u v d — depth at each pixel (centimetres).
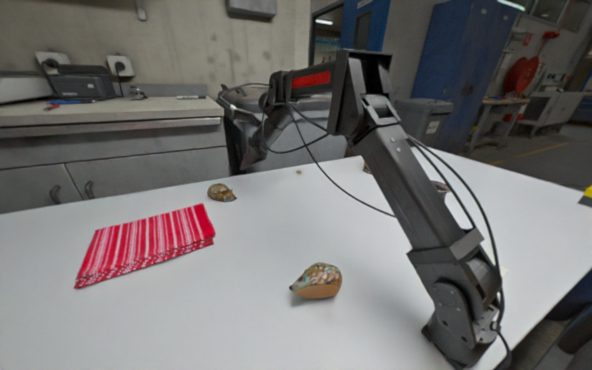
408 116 243.3
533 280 38.3
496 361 27.0
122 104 78.9
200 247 42.9
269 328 30.0
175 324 30.3
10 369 25.3
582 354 76.8
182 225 48.6
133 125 65.4
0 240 44.7
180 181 81.7
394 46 250.4
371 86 34.4
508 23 256.0
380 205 60.4
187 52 110.3
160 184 79.0
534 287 37.0
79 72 84.9
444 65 251.8
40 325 29.8
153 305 32.7
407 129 248.6
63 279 36.5
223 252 42.9
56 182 65.3
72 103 76.5
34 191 64.0
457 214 57.0
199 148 81.0
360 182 73.7
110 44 96.8
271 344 28.2
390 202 29.0
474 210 59.0
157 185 78.7
